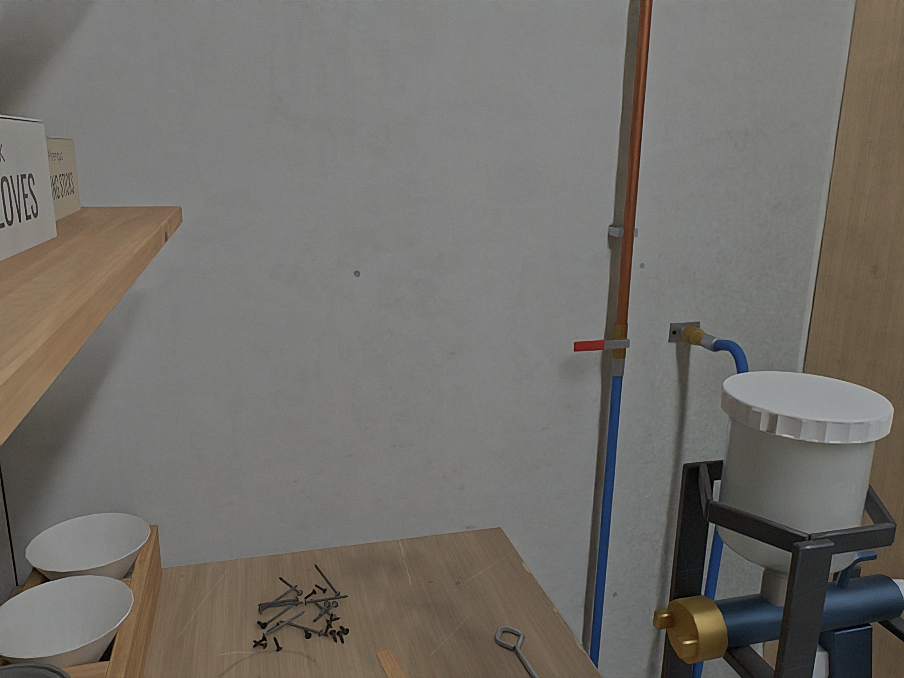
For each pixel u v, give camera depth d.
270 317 0.922
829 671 0.434
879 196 1.001
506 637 0.800
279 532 0.997
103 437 0.905
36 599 0.707
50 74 0.796
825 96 1.049
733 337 1.110
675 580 0.453
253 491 0.973
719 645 0.392
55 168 0.539
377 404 0.988
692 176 1.026
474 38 0.902
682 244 1.048
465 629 0.812
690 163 1.020
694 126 1.008
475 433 1.037
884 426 0.355
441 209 0.945
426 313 0.974
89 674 0.634
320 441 0.980
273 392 0.947
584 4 0.927
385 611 0.842
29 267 0.332
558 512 1.106
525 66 0.927
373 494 1.019
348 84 0.878
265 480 0.973
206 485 0.954
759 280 1.097
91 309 0.276
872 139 1.007
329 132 0.885
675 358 1.092
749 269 1.088
